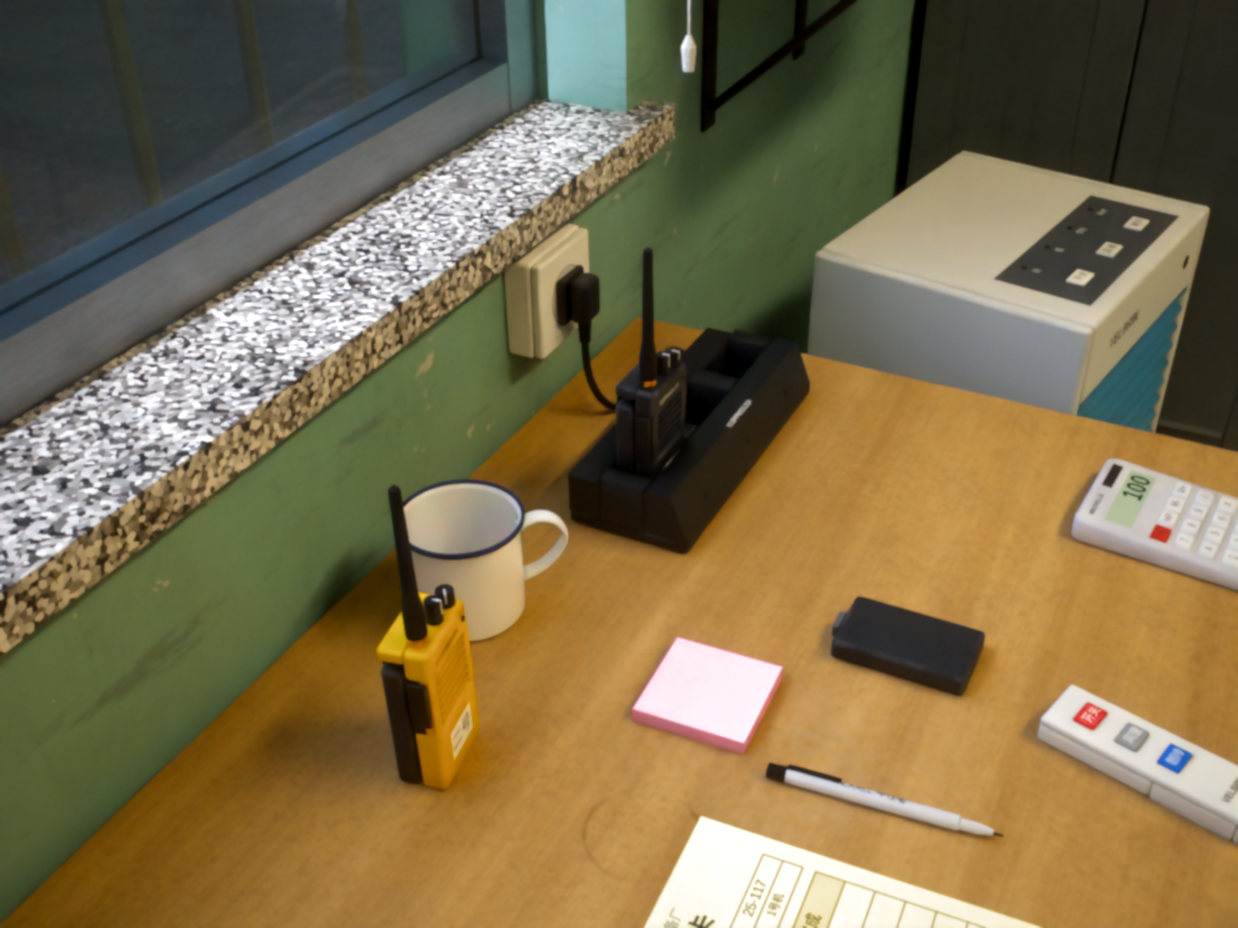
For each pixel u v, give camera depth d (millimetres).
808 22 1595
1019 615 955
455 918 749
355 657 926
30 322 799
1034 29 1906
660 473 1017
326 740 862
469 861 781
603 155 1138
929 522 1046
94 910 756
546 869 776
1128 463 1076
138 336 875
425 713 784
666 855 783
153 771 854
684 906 753
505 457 1127
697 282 1482
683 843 790
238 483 859
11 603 675
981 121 2007
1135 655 920
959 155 1643
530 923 746
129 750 828
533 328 1112
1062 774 832
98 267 859
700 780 831
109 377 841
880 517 1052
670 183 1351
